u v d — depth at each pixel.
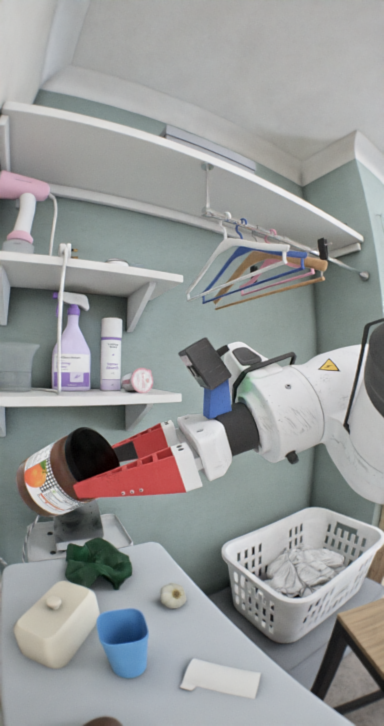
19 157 0.568
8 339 0.672
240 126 1.030
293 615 0.597
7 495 0.638
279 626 0.617
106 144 0.575
